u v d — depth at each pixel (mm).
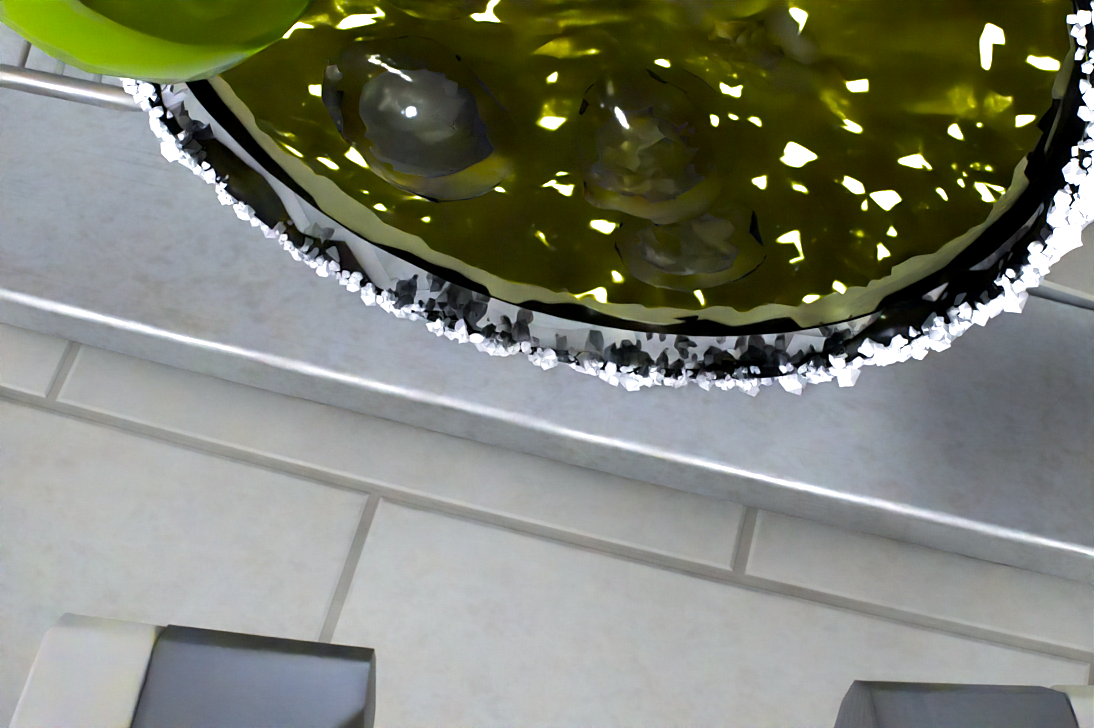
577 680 392
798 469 404
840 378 198
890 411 414
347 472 423
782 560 411
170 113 191
